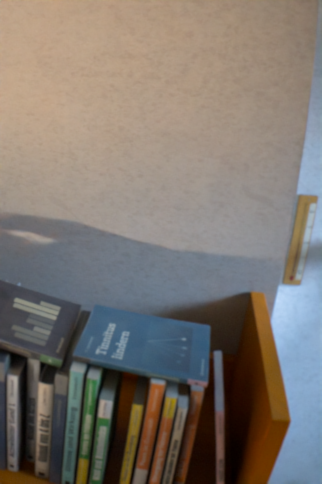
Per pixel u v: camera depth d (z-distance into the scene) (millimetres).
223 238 679
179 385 505
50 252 759
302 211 903
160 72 668
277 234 655
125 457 500
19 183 755
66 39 698
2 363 520
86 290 753
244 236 669
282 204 647
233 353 700
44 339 542
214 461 562
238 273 680
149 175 695
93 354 511
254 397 518
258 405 490
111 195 716
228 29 633
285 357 964
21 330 550
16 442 542
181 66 659
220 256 684
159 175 691
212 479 531
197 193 680
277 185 646
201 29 644
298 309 942
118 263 730
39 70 717
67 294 763
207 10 637
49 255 761
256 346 566
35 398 548
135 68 677
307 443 977
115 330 557
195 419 487
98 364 501
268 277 668
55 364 513
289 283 931
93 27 685
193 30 647
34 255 768
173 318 719
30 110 731
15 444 543
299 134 627
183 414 470
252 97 638
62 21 696
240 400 595
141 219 709
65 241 749
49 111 723
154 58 668
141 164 696
